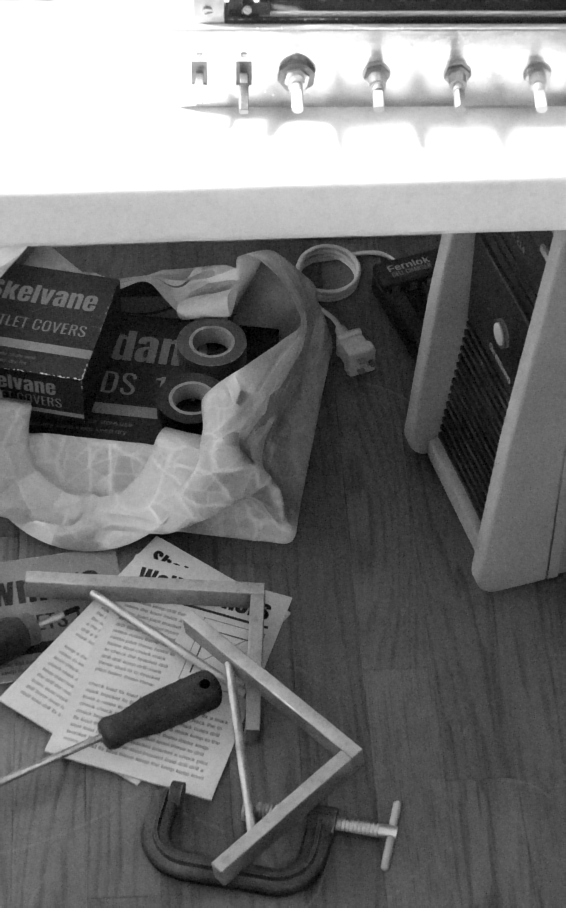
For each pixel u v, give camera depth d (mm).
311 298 2156
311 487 2117
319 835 1841
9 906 1822
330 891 1834
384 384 2205
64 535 2058
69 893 1830
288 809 1830
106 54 1345
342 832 1871
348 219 1297
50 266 2178
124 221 1289
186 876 1828
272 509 2049
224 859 1808
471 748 1927
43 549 2065
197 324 2147
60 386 2052
